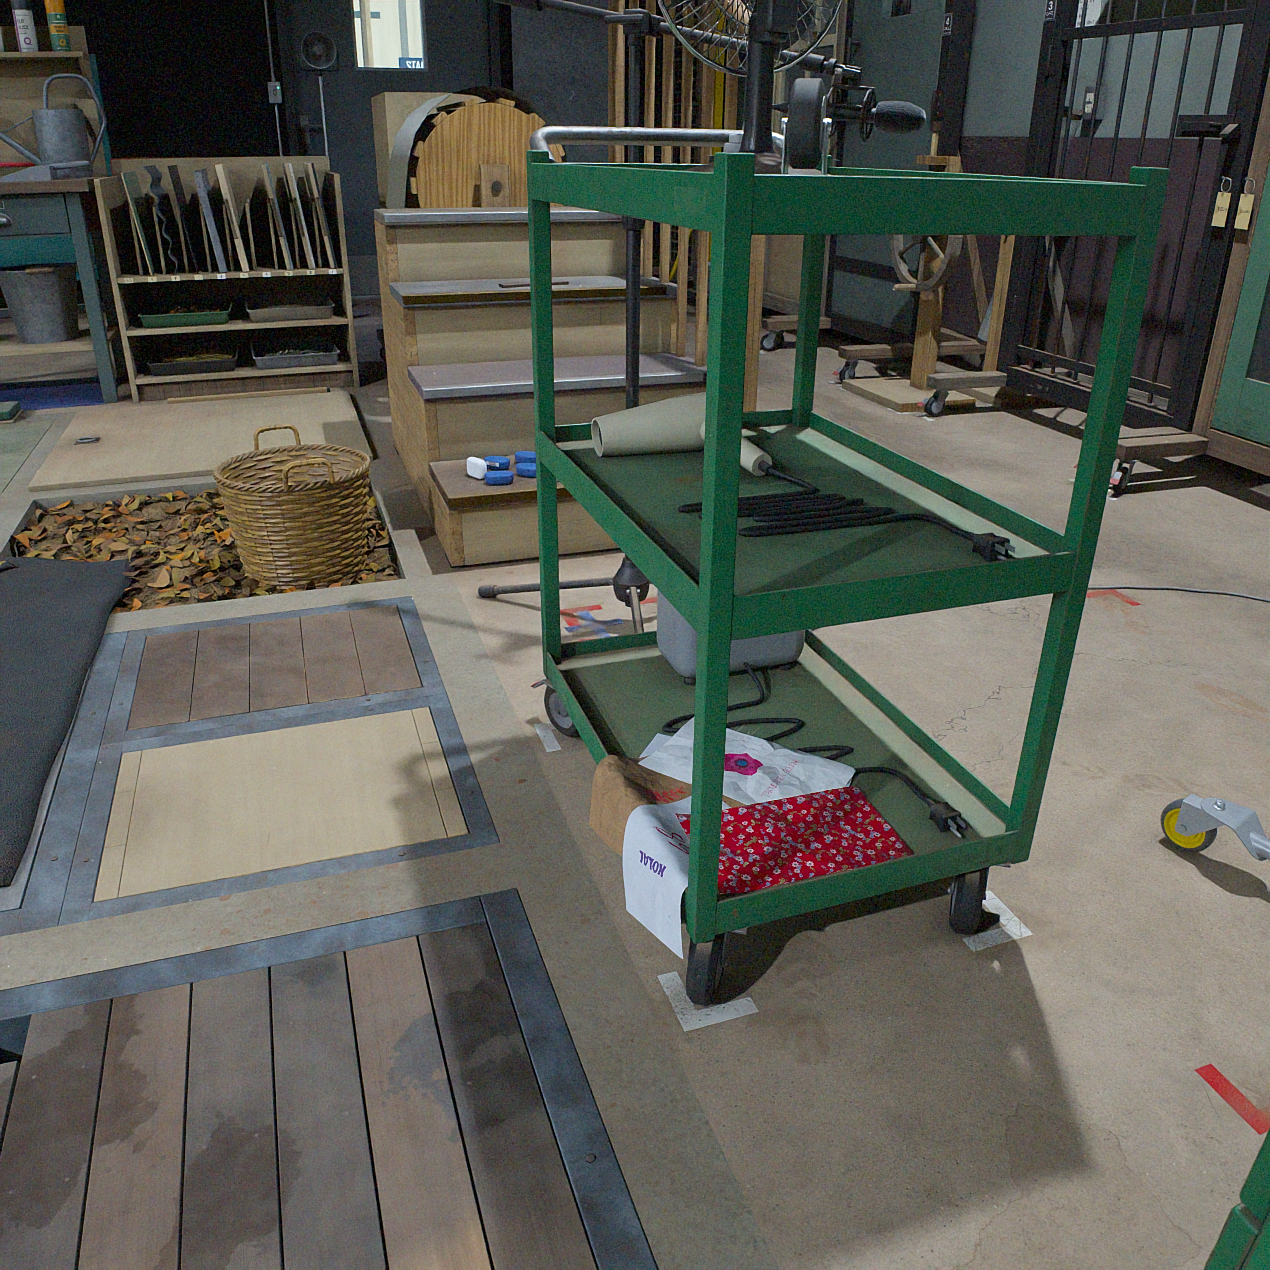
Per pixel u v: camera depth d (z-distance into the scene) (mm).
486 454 2517
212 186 4065
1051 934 1262
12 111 3723
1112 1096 1039
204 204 3615
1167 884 1350
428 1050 1088
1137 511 2787
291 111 5850
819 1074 1066
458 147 3049
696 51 1232
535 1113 1018
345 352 4270
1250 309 2737
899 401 3801
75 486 2855
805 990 1176
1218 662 1953
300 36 5778
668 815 1239
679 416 1413
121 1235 883
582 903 1308
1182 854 1409
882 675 1888
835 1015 1141
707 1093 1043
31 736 1636
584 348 2773
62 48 3611
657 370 2616
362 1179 945
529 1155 973
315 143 6041
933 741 1386
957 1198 935
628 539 1124
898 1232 904
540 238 1346
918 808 1284
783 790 1305
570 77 6138
